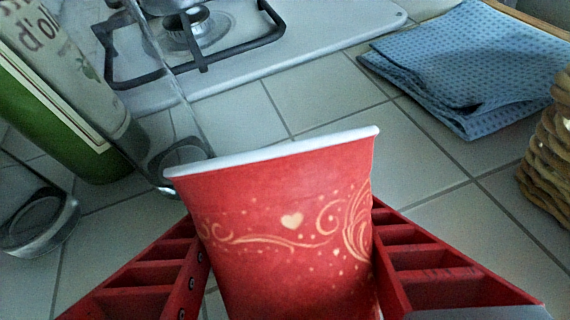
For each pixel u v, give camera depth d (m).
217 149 0.247
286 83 0.290
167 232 0.108
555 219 0.166
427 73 0.240
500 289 0.077
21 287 0.195
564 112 0.124
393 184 0.198
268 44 0.327
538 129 0.150
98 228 0.215
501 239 0.164
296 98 0.273
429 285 0.082
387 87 0.262
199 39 0.355
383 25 0.313
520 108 0.213
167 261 0.094
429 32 0.280
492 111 0.210
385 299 0.087
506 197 0.179
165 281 0.097
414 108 0.240
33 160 0.279
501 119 0.208
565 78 0.129
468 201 0.181
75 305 0.081
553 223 0.165
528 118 0.214
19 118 0.175
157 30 0.401
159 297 0.085
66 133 0.192
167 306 0.078
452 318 0.068
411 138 0.220
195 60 0.297
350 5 0.355
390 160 0.211
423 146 0.214
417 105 0.241
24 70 0.159
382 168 0.207
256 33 0.349
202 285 0.103
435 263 0.093
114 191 0.236
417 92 0.241
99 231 0.213
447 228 0.173
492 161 0.197
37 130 0.184
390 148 0.218
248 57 0.317
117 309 0.088
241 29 0.362
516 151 0.198
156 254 0.104
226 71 0.306
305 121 0.251
